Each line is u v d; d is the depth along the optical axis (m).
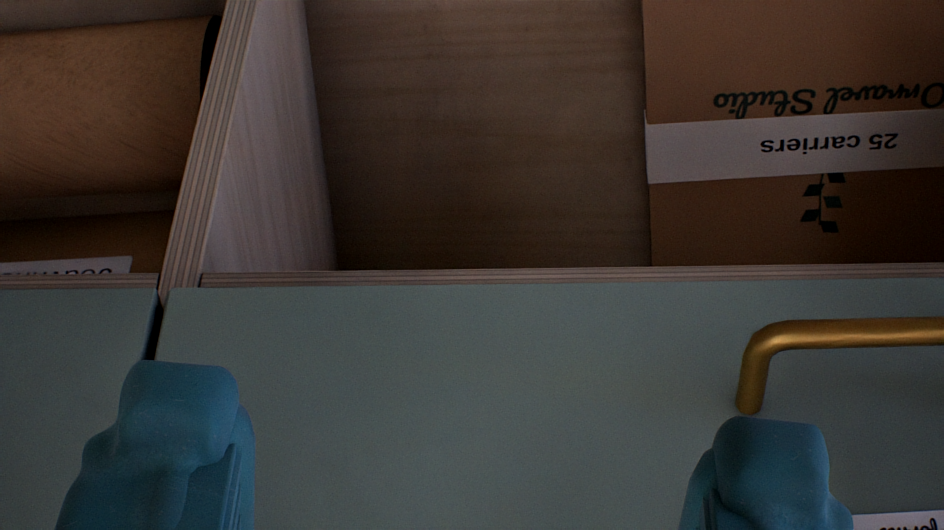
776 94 0.900
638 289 0.552
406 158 0.965
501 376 0.525
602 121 0.940
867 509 0.476
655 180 0.953
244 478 0.192
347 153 0.962
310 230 0.902
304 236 0.877
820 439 0.191
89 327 0.548
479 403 0.516
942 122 0.911
